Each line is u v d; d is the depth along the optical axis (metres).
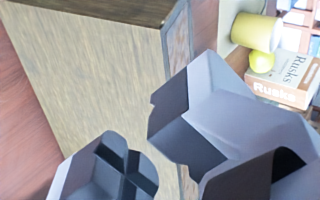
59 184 0.082
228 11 0.869
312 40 3.068
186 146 0.067
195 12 0.750
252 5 0.979
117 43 0.334
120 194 0.078
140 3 0.334
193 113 0.061
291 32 3.453
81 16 0.329
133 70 0.350
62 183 0.081
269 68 1.052
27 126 0.481
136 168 0.086
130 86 0.367
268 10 1.099
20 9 0.355
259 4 1.018
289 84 1.038
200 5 0.758
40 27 0.361
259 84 1.088
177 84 0.072
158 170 0.454
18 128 0.470
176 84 0.073
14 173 0.487
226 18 0.871
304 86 1.025
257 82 1.087
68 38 0.356
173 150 0.068
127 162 0.087
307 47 3.081
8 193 0.489
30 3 0.349
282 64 1.089
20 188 0.503
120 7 0.333
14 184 0.493
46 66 0.401
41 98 0.449
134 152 0.090
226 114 0.053
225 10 0.854
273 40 0.930
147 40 0.317
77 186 0.075
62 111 0.450
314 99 3.430
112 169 0.079
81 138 0.476
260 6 1.028
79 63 0.375
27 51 0.396
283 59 1.101
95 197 0.075
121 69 0.356
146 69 0.342
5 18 0.373
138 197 0.080
